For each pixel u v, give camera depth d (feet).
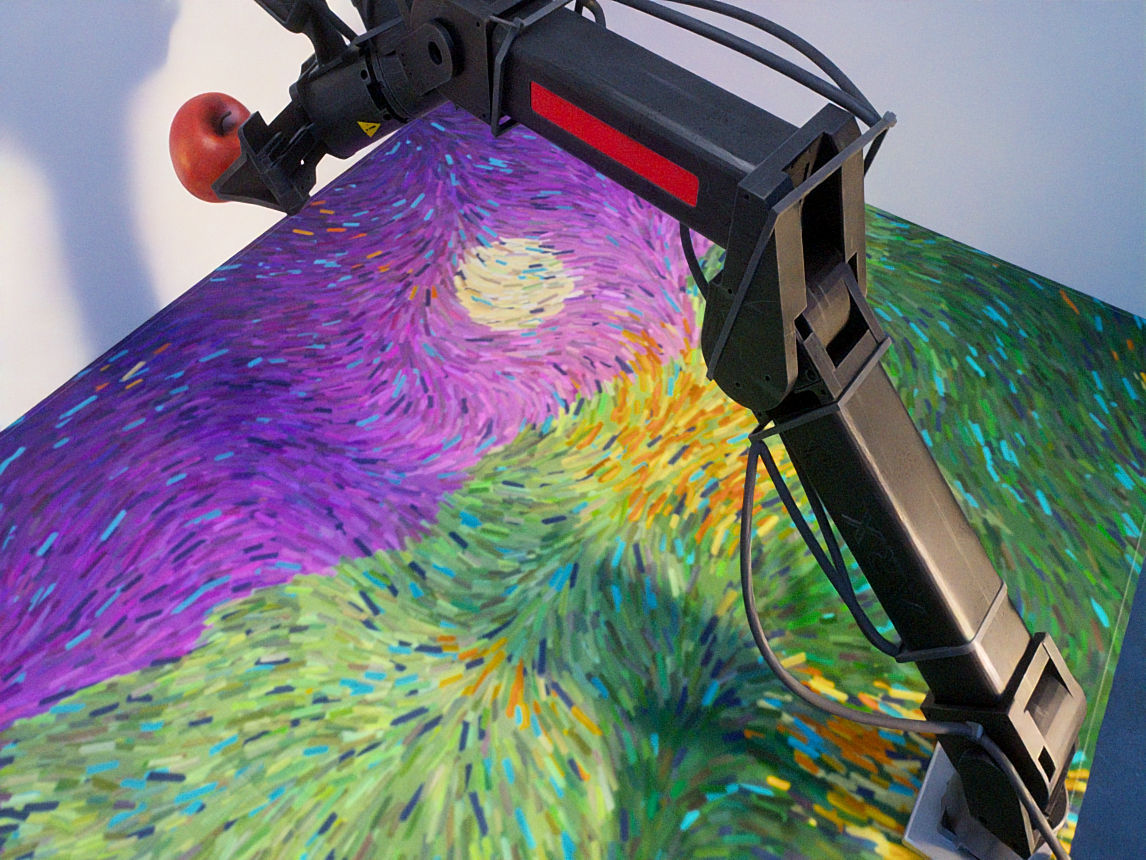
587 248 3.152
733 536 2.394
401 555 2.363
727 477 2.517
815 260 1.490
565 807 1.956
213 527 2.422
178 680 2.147
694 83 1.478
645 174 1.495
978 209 3.049
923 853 1.868
